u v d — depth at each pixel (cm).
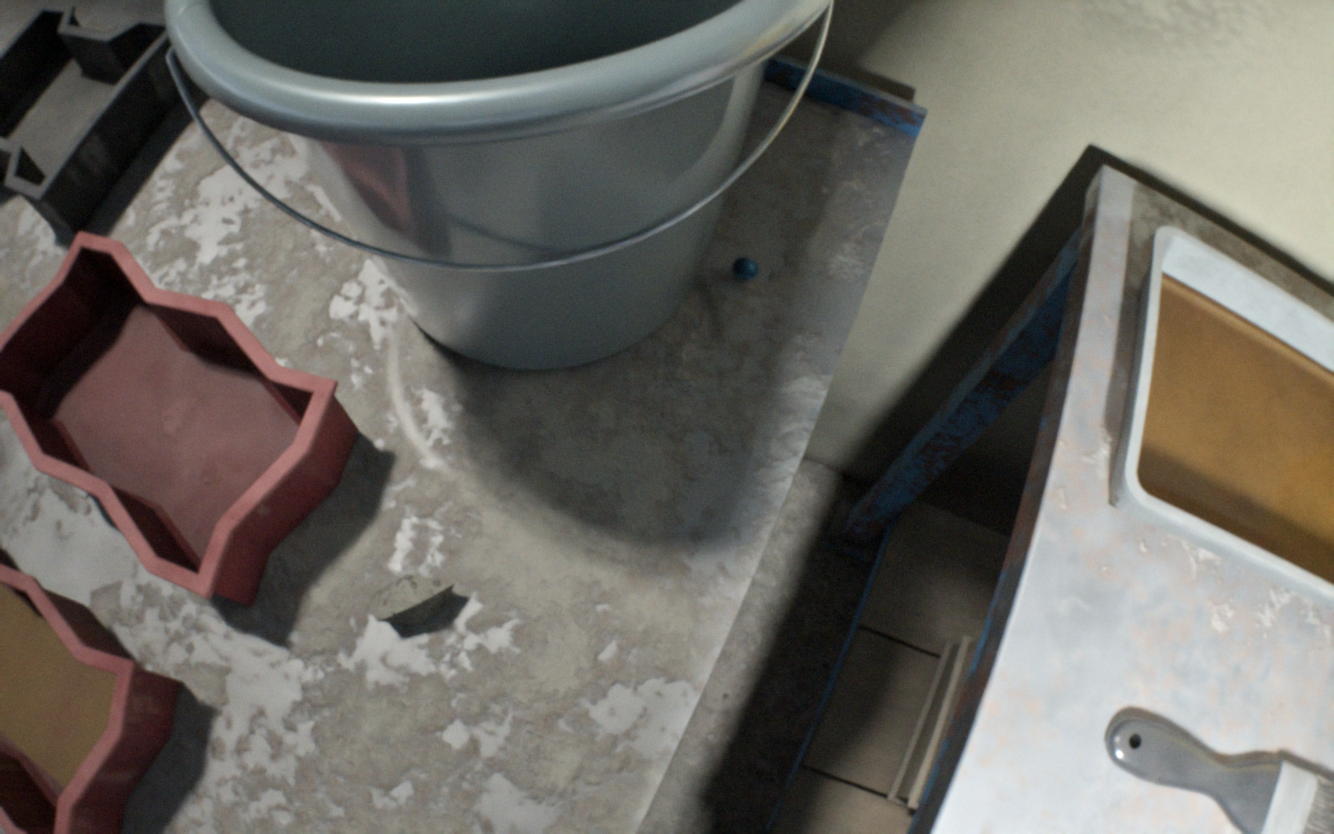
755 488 46.7
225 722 41.0
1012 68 53.3
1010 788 35.4
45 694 40.2
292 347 50.1
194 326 46.0
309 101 23.3
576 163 29.2
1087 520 40.7
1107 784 35.1
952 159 64.4
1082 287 47.4
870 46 58.1
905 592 103.7
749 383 49.2
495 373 49.4
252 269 52.5
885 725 96.9
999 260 72.3
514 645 43.3
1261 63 40.6
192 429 47.3
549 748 41.1
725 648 120.4
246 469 46.3
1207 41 41.9
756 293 51.6
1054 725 36.5
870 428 113.3
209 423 47.5
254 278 52.2
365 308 51.2
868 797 93.3
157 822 38.3
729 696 117.6
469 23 48.4
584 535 45.7
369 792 39.9
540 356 46.1
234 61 24.1
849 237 53.4
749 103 34.2
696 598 44.3
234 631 43.1
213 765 39.9
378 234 35.6
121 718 34.8
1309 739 34.9
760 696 117.5
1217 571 39.3
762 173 55.3
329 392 41.9
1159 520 38.6
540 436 47.9
